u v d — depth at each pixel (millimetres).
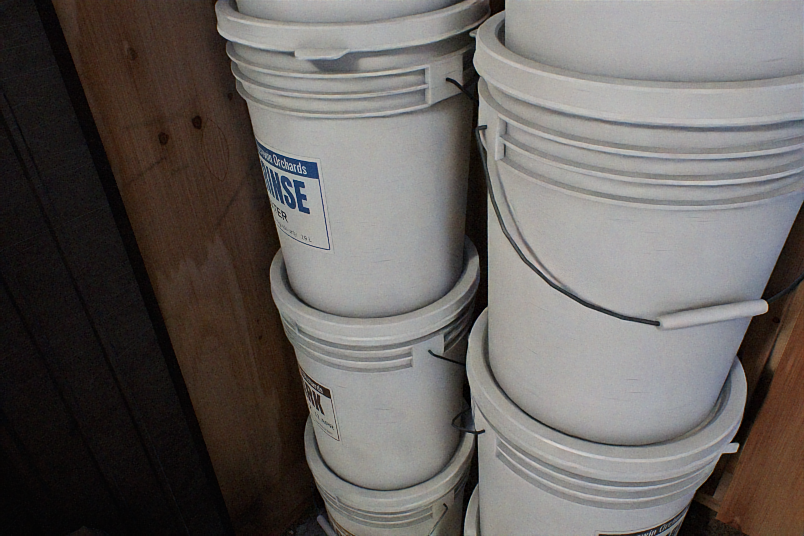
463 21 631
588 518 689
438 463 1033
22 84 647
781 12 392
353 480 1026
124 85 849
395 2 598
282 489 1419
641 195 463
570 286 539
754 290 543
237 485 1330
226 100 987
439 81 645
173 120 925
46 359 762
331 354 844
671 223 471
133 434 911
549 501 698
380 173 687
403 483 1016
